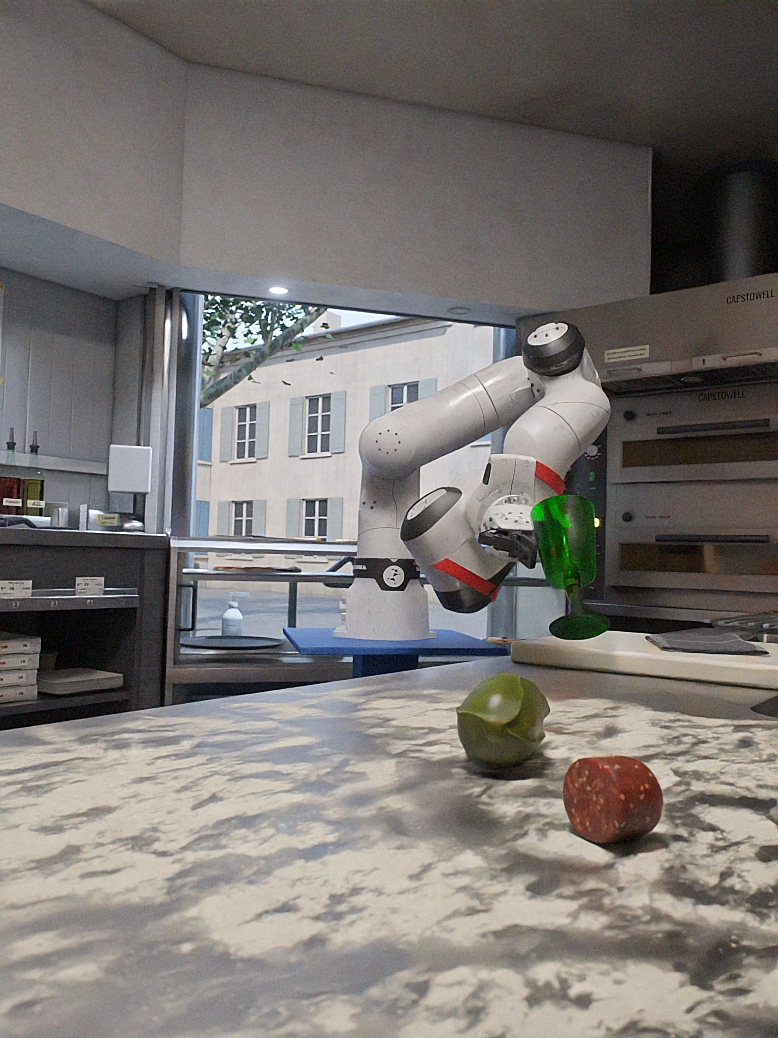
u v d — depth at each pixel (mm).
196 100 2559
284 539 2527
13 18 2127
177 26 2384
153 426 2683
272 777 541
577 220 2907
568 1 2231
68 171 2243
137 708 2310
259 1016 261
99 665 2410
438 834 438
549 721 757
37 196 2173
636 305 2686
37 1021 255
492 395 1440
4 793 489
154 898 348
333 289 2703
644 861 405
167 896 350
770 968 302
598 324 2765
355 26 2361
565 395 1293
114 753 592
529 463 1129
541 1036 254
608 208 2942
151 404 2683
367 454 1385
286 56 2512
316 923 327
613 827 416
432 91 2678
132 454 2642
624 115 2789
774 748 669
